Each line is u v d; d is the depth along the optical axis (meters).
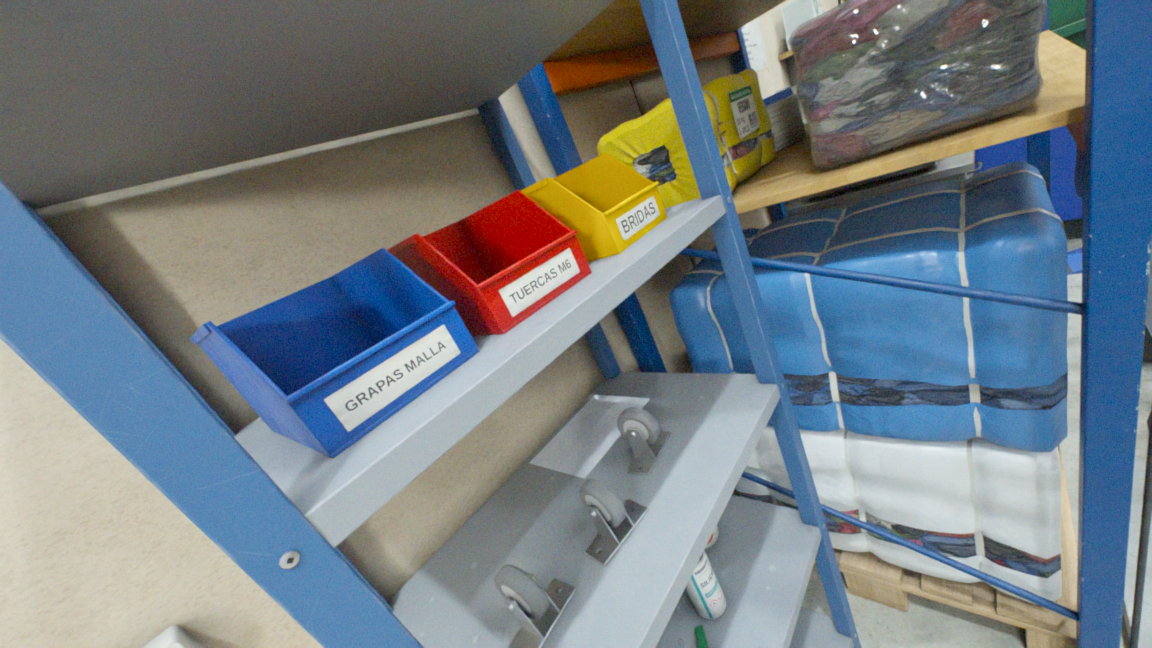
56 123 0.332
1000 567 0.939
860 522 1.022
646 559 0.549
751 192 0.866
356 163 0.684
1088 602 0.770
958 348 0.774
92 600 0.469
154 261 0.515
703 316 1.054
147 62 0.312
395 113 0.654
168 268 0.524
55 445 0.456
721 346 1.092
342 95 0.510
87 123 0.348
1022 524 0.864
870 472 1.005
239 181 0.577
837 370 0.940
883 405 0.904
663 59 0.583
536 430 0.921
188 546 0.526
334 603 0.253
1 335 0.173
